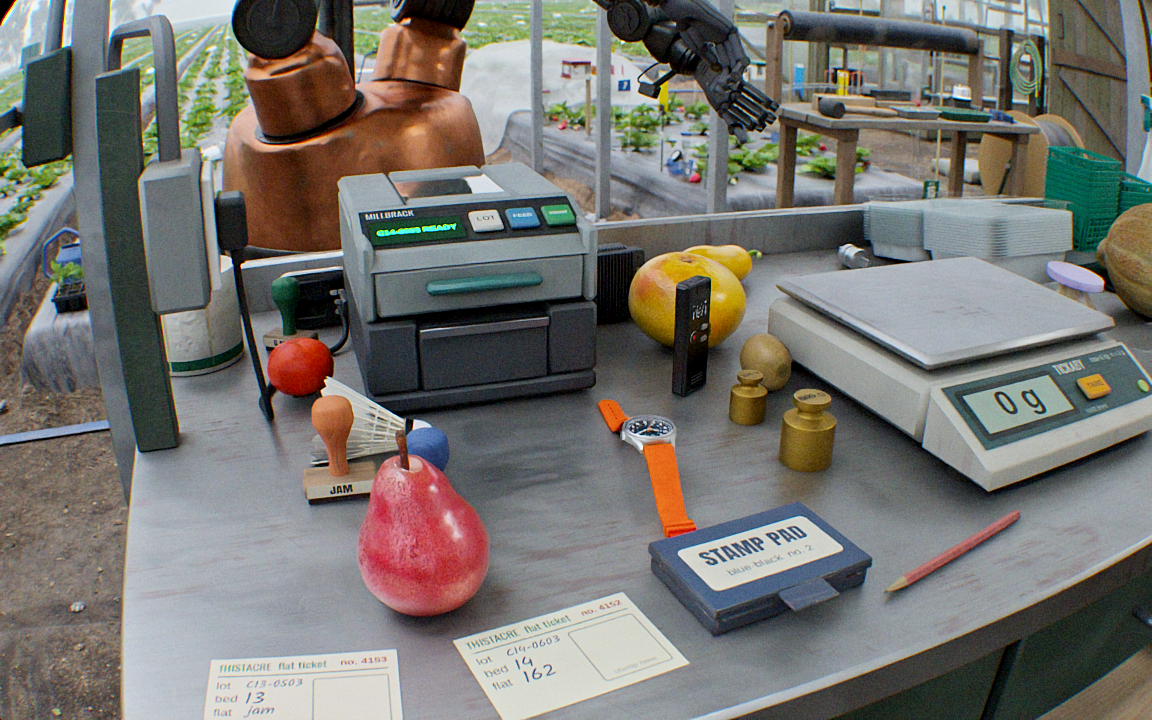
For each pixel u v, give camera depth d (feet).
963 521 2.014
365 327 2.390
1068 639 2.041
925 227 3.625
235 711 1.440
